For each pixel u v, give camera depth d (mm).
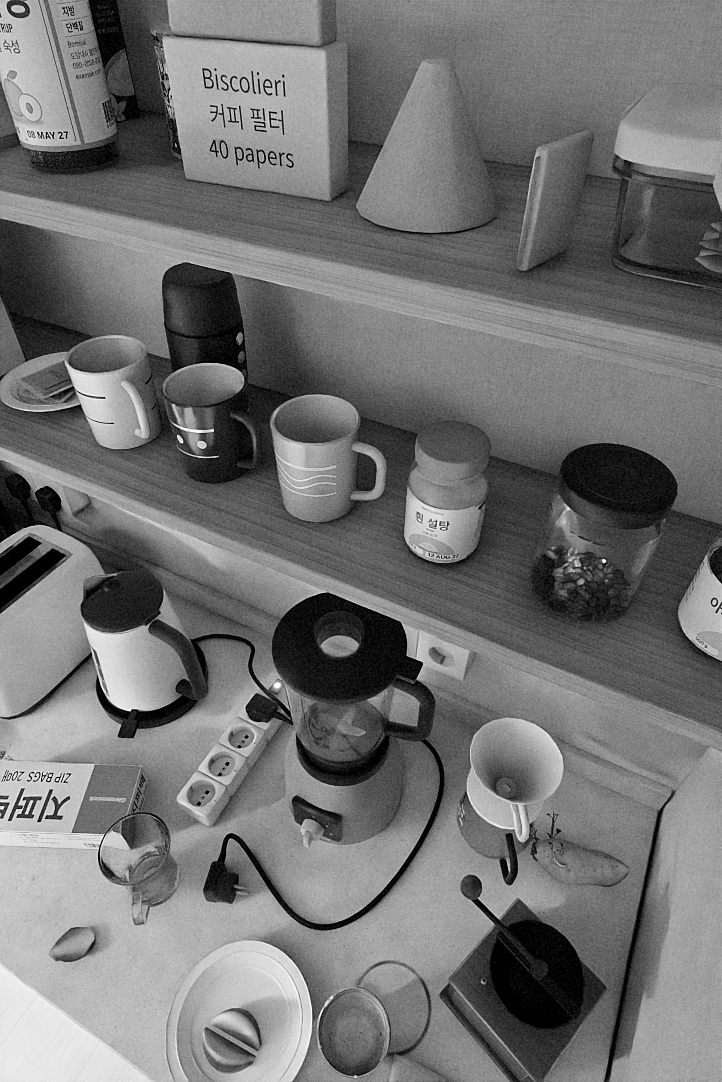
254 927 850
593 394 613
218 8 405
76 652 1102
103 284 826
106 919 856
